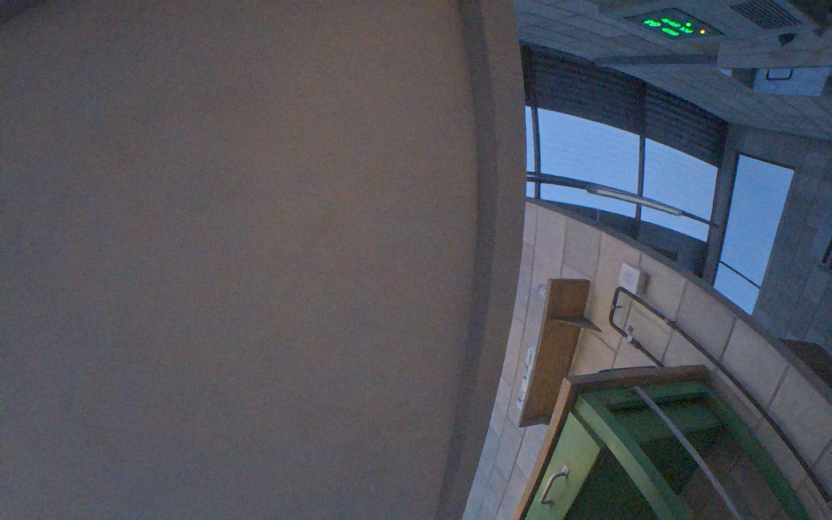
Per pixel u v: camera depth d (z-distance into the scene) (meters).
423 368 0.596
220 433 0.676
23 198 0.314
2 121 0.217
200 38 0.191
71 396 0.572
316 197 0.376
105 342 0.507
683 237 1.692
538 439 1.678
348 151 0.326
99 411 0.604
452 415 0.682
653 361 0.764
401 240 0.423
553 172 1.850
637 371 0.624
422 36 0.180
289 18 0.174
